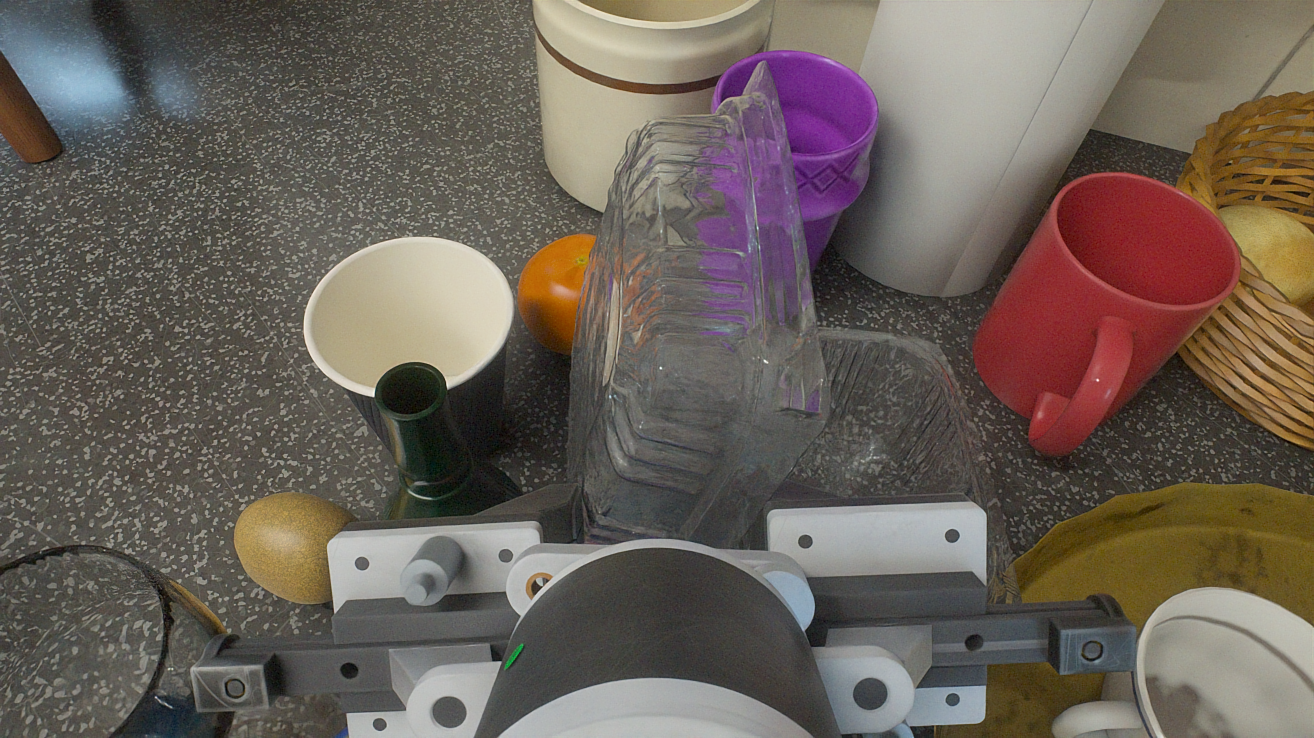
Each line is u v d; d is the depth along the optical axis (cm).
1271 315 38.9
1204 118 54.1
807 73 39.7
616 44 40.1
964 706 17.7
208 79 54.3
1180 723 33.9
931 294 47.2
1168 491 38.5
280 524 32.6
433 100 54.4
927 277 46.2
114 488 38.1
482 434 37.5
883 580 16.9
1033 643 16.4
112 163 49.6
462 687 14.8
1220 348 42.4
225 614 35.3
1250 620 31.9
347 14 59.0
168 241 46.5
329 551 17.2
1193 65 51.7
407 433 25.6
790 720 10.3
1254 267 39.1
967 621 16.3
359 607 17.0
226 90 53.8
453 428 27.1
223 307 44.1
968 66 36.3
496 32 58.8
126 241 46.3
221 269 45.6
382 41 57.5
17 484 37.9
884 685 14.8
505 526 17.3
